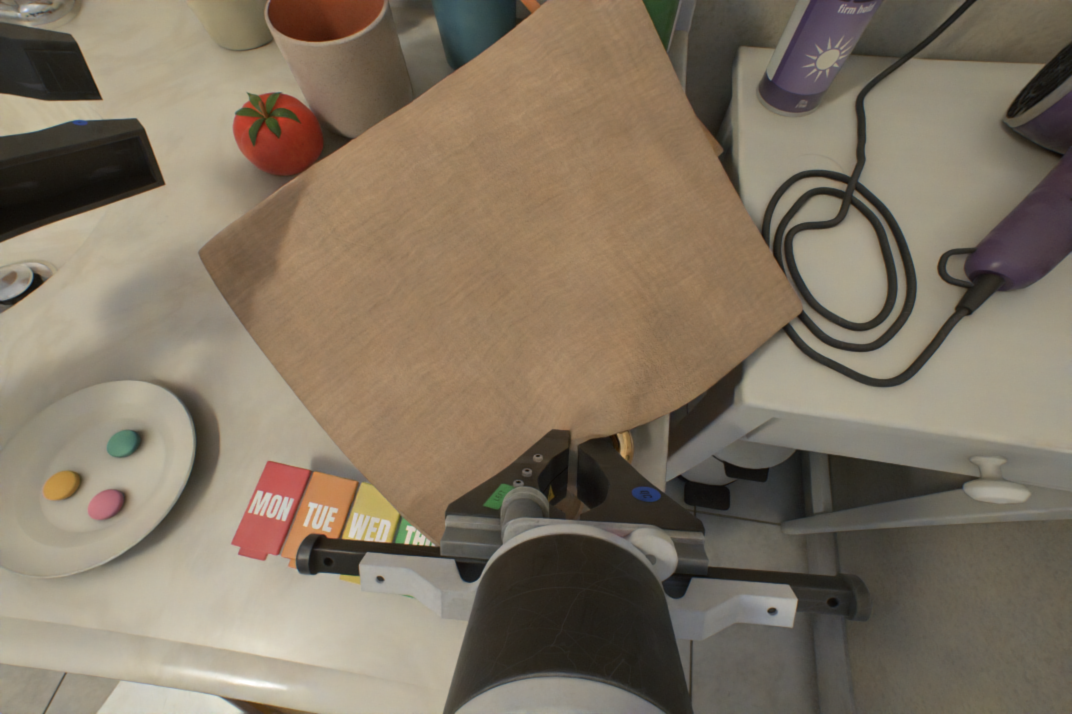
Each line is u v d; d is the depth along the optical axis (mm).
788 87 391
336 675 232
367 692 228
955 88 422
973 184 379
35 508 260
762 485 1060
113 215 349
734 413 372
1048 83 364
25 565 244
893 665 743
